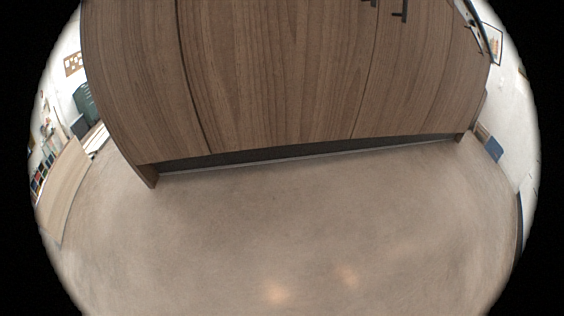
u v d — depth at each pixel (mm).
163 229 322
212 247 312
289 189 453
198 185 451
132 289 145
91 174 410
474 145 736
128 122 234
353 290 233
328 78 283
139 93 203
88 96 793
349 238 335
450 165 518
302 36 214
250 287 249
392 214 372
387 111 369
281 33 206
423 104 364
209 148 361
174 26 143
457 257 186
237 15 167
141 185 424
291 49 231
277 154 512
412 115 394
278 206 410
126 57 135
